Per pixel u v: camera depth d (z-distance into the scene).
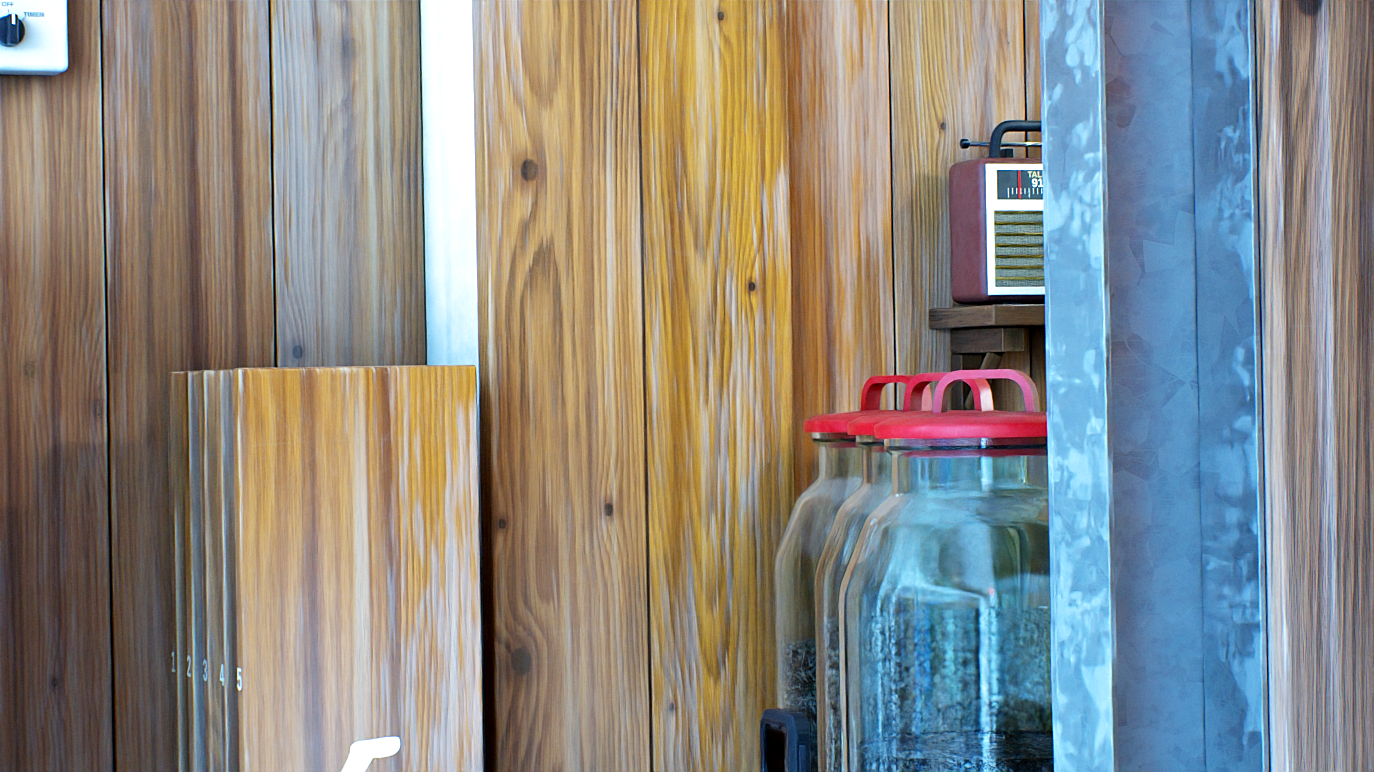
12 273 2.822
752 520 2.870
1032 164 2.926
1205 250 1.735
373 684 2.642
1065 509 1.699
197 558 2.749
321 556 2.627
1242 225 1.702
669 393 2.842
